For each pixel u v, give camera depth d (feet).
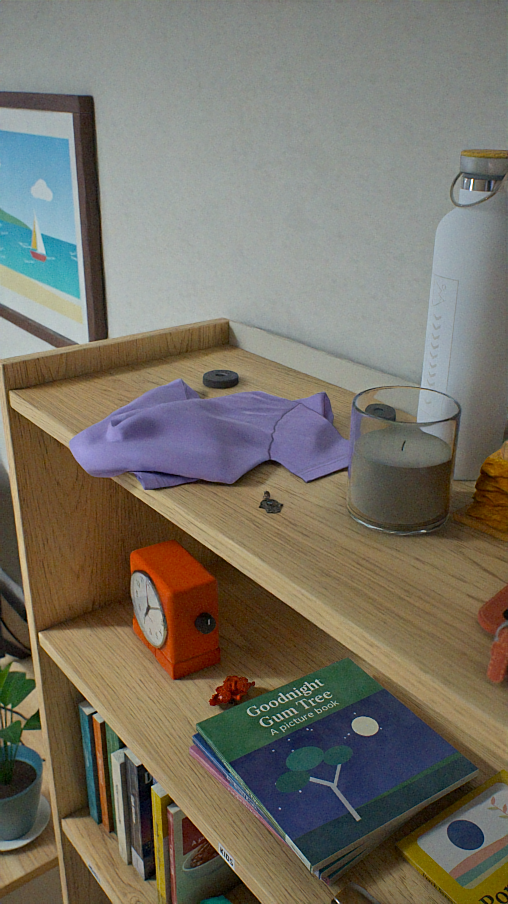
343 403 2.804
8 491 6.548
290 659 3.180
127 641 3.277
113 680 3.060
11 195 4.966
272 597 3.567
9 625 6.621
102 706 2.938
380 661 1.602
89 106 4.005
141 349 3.200
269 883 2.282
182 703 2.948
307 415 2.560
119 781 3.342
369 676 2.957
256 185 3.177
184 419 2.359
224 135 3.258
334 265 2.941
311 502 2.130
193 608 2.982
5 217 5.123
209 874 3.291
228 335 3.445
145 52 3.550
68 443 2.587
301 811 2.402
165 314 3.954
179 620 2.966
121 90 3.776
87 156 4.084
